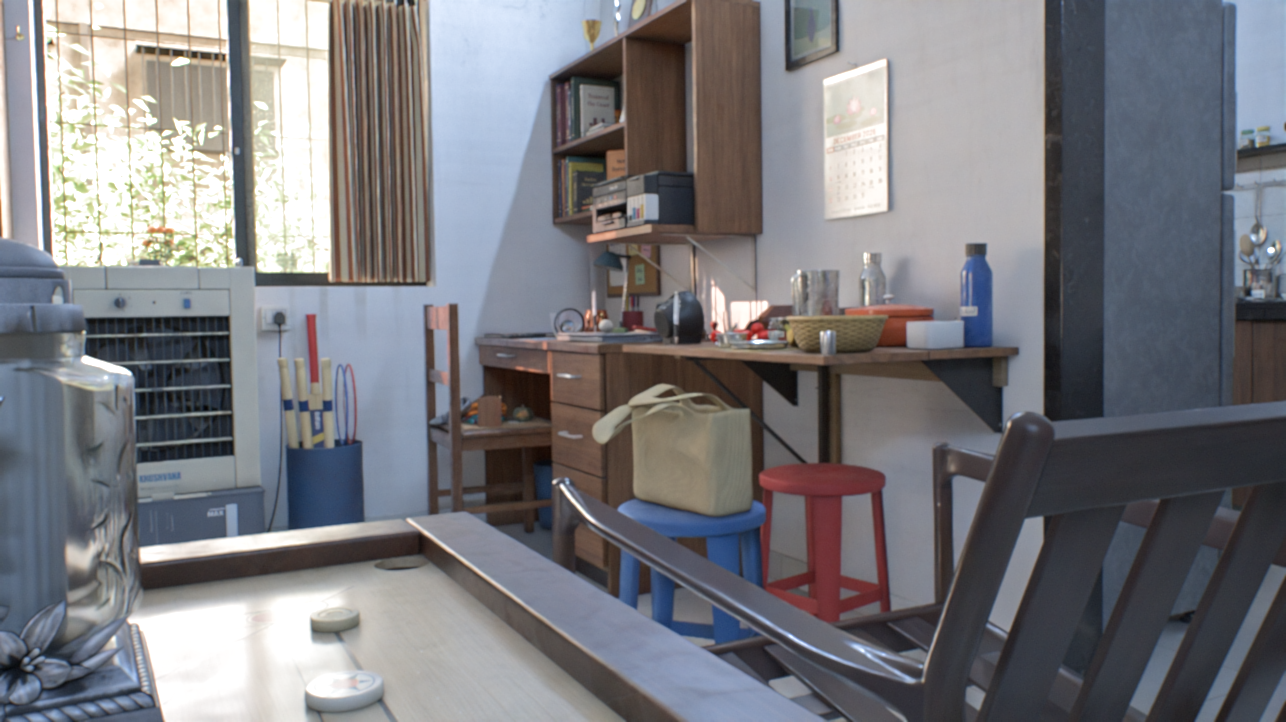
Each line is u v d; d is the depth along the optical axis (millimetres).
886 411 2595
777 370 2912
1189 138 2455
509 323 3921
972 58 2292
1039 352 2151
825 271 2476
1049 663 752
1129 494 679
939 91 2388
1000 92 2222
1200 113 2473
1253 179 4127
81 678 484
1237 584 825
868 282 2520
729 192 3007
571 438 3037
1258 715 956
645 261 3749
